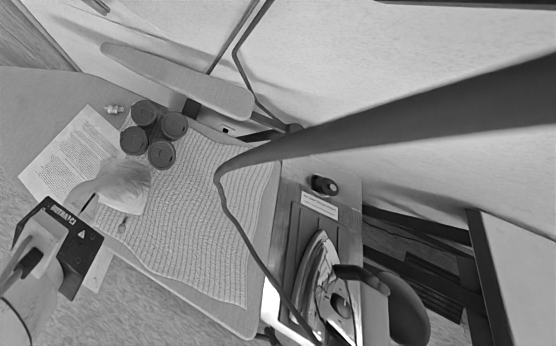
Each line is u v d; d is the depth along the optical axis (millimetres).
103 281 1055
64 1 648
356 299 417
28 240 144
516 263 518
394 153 559
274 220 482
